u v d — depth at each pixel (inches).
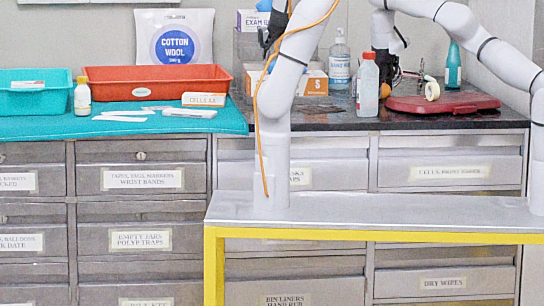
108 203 141.33
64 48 166.63
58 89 142.21
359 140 143.66
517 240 126.73
